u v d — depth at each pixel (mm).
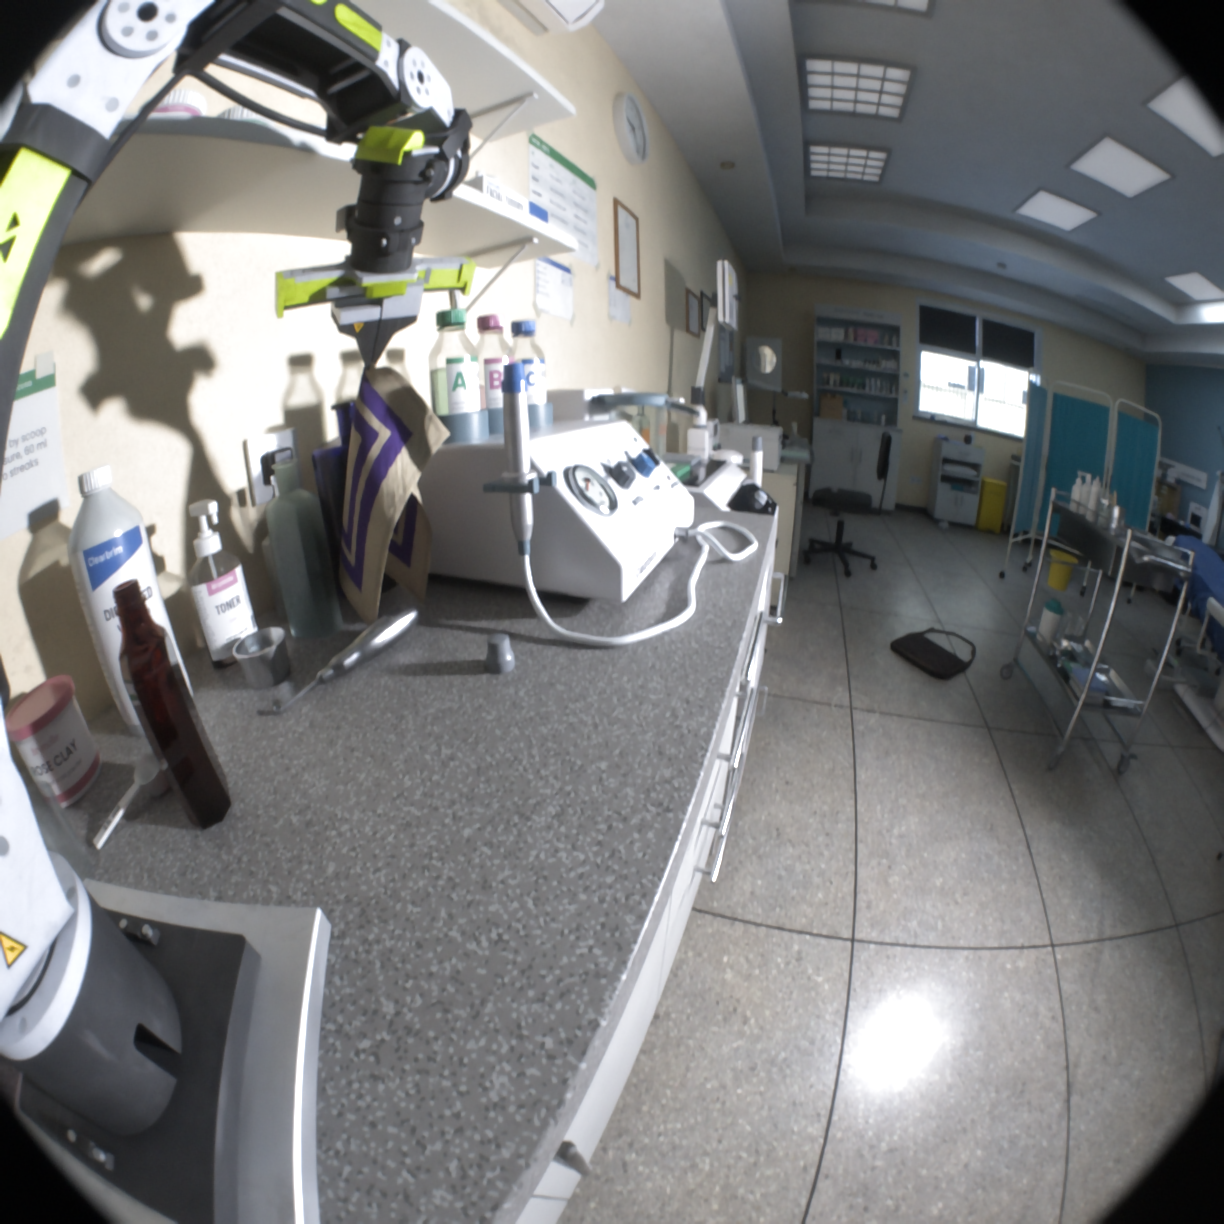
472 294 831
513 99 579
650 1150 530
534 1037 148
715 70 1176
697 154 1984
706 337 1880
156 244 271
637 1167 498
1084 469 2461
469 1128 108
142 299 283
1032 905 802
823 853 1167
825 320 4459
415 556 498
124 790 225
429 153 255
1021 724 1492
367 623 468
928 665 1924
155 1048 72
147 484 354
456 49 403
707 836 909
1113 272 1837
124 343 280
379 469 404
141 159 140
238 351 431
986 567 3193
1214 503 1526
